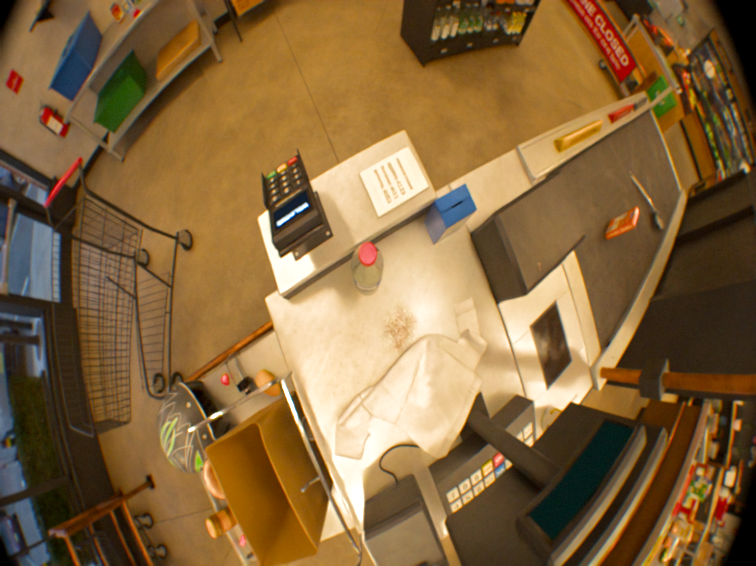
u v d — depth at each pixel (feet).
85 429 1.967
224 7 5.238
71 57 1.741
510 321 1.927
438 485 1.554
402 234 2.001
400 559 1.314
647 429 0.544
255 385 2.716
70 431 3.275
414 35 4.944
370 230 1.785
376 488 1.800
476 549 0.832
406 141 1.858
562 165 2.193
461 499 1.619
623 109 2.097
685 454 1.802
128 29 2.662
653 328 1.790
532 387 1.866
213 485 2.085
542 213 1.562
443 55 5.186
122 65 3.768
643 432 0.449
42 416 2.595
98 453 4.137
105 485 3.913
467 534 0.946
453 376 1.819
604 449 0.563
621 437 0.524
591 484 0.509
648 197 1.988
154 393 4.124
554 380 1.865
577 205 2.038
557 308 1.931
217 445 1.759
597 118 2.178
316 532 1.650
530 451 1.002
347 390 1.884
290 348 1.917
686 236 1.648
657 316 1.697
